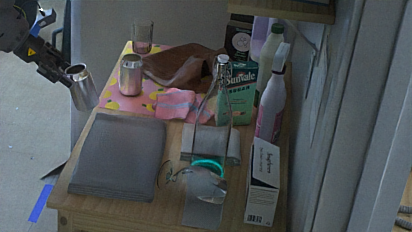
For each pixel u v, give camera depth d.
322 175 1.165
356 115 1.090
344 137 1.113
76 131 3.035
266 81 1.909
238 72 1.874
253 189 1.555
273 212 1.573
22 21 1.768
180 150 1.851
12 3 1.729
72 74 1.820
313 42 1.760
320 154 1.148
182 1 2.565
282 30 1.876
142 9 2.620
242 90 1.901
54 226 2.821
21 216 2.871
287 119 1.991
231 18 2.246
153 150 1.808
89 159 1.770
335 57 1.258
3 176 3.101
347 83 1.069
